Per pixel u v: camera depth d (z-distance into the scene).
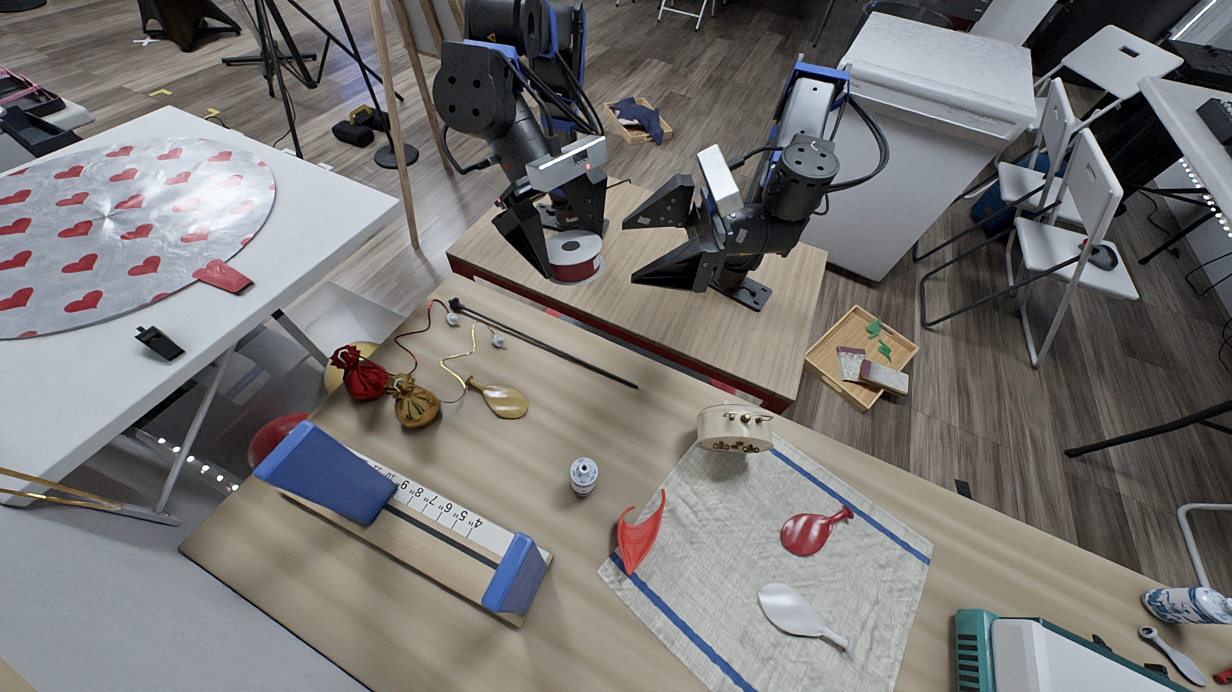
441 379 0.715
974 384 1.735
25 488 0.421
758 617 0.543
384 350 0.741
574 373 0.738
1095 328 1.964
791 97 0.595
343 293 1.801
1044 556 0.611
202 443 1.293
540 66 0.633
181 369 0.506
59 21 3.090
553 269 0.506
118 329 0.530
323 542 0.562
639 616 0.535
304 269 0.607
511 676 0.494
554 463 0.643
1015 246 2.283
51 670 0.263
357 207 0.693
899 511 0.635
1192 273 2.241
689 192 0.512
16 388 0.478
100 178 0.682
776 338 0.841
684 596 0.551
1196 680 0.532
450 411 0.682
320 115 2.599
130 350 0.514
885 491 0.651
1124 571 0.607
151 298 0.555
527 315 0.807
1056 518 1.434
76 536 0.438
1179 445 1.630
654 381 0.739
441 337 0.765
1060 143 1.546
